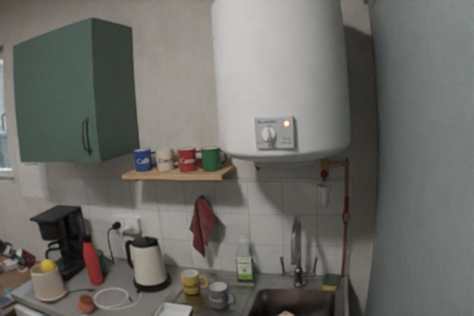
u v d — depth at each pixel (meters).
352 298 1.456
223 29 0.992
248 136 0.993
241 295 1.369
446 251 0.423
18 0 1.702
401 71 0.734
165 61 1.497
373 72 1.263
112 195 1.700
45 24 1.661
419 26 0.525
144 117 1.577
